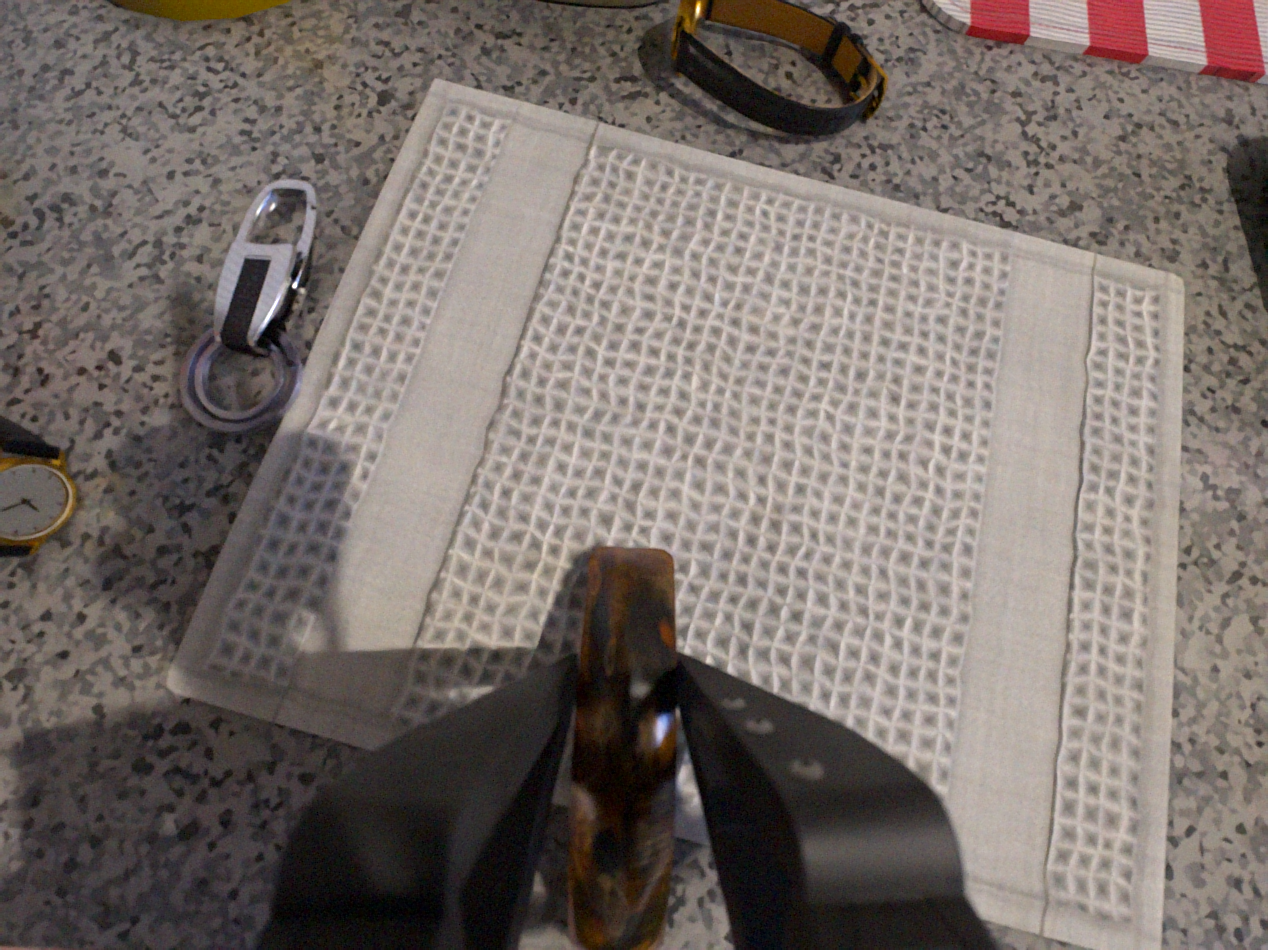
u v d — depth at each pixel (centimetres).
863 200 17.7
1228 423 16.7
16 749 13.5
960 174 18.3
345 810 6.1
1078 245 17.9
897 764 7.0
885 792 6.4
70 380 15.6
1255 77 19.6
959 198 18.1
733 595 14.7
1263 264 18.0
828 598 14.8
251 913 12.9
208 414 15.3
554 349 16.1
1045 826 13.7
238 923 12.9
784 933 8.2
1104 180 18.5
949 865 6.0
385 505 14.9
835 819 6.1
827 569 15.0
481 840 6.8
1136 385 16.6
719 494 15.3
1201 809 14.2
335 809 6.1
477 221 17.0
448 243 16.8
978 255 17.4
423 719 13.8
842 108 17.1
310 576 14.4
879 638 14.6
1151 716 14.4
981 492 15.6
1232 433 16.6
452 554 14.7
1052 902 13.4
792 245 17.2
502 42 18.9
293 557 14.5
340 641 14.1
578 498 15.2
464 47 18.8
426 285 16.4
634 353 16.2
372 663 14.0
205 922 12.8
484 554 14.7
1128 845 13.7
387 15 18.9
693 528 15.1
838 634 14.6
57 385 15.6
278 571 14.4
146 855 13.1
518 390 15.8
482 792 6.8
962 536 15.3
